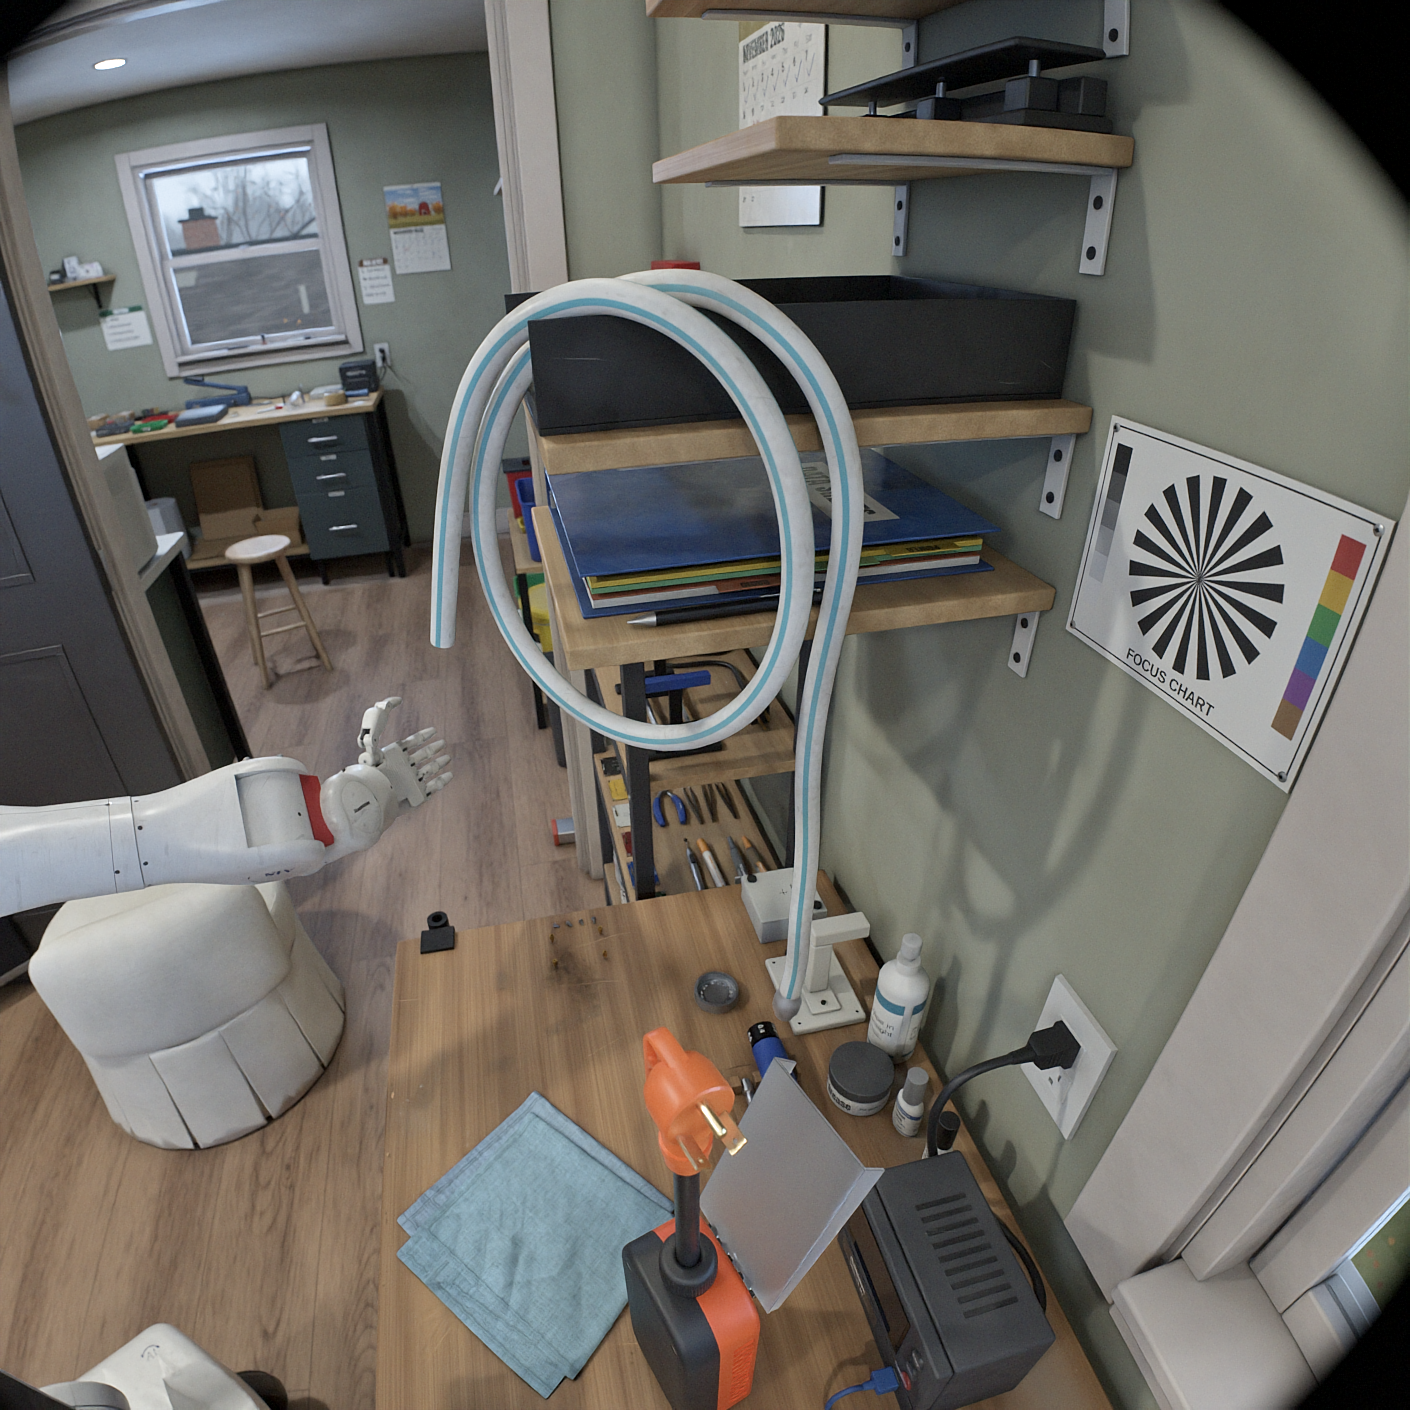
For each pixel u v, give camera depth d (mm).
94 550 1516
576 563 523
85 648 1587
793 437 446
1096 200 421
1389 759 301
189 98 3372
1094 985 548
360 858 2379
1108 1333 552
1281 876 365
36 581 1493
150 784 1782
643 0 1240
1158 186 382
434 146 3717
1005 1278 518
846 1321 597
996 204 519
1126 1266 506
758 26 835
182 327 3946
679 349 432
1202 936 441
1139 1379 513
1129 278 419
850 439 428
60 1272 1364
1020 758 606
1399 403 282
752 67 877
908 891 835
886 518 569
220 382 4095
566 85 1295
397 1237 669
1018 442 550
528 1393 564
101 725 1680
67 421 1430
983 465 596
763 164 450
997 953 675
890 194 653
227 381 4101
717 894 1009
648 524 578
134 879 633
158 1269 1385
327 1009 1801
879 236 686
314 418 3763
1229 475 377
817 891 1005
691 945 941
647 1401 557
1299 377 329
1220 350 370
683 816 1348
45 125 3261
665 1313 460
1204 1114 429
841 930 814
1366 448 303
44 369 1367
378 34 3021
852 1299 611
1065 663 538
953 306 446
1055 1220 620
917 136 373
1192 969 452
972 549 561
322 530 4052
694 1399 484
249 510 4390
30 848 583
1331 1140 368
